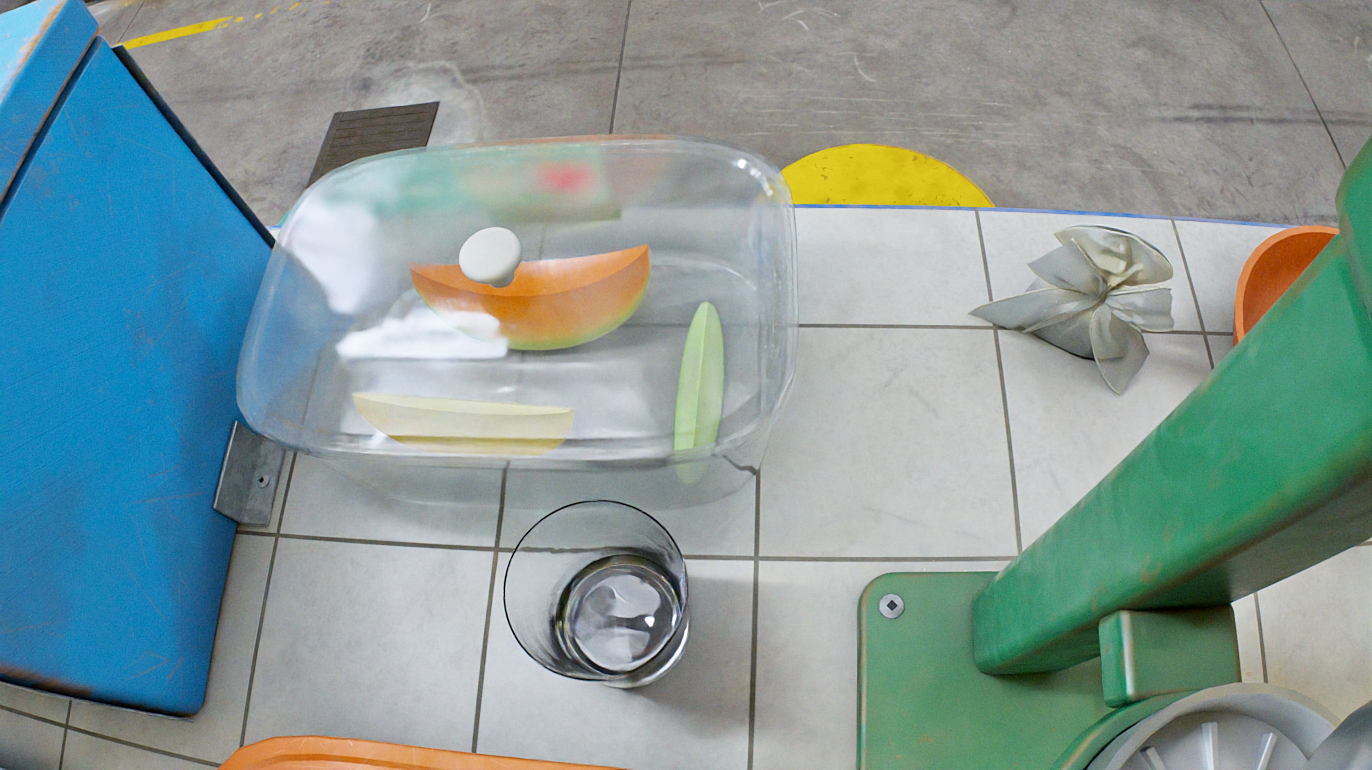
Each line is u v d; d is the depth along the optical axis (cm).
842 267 53.0
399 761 35.4
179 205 42.3
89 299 35.5
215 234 46.0
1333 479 12.9
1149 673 22.3
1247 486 15.8
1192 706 19.2
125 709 36.8
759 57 189.2
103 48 34.5
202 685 43.9
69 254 33.9
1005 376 48.6
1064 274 42.8
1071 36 185.6
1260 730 20.2
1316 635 39.5
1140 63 180.2
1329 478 13.0
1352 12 187.0
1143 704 21.9
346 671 44.6
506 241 39.5
